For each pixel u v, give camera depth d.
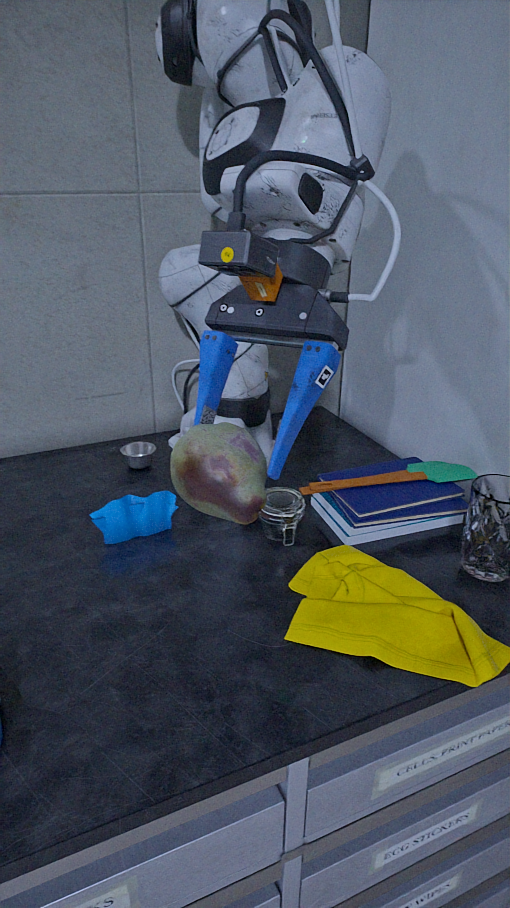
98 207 1.026
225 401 1.026
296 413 0.449
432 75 0.904
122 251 1.071
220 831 0.611
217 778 0.541
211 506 0.432
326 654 0.678
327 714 0.604
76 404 1.149
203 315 0.962
